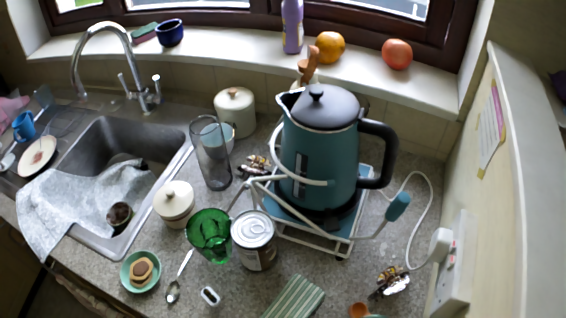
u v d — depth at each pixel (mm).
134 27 959
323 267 651
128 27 968
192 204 675
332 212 636
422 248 665
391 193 741
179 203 659
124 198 910
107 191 936
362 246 673
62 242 691
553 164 308
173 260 665
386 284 591
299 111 497
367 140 832
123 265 636
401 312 594
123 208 867
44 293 1515
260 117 886
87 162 957
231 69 805
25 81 1175
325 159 527
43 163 837
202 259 666
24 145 916
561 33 375
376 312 597
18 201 759
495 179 404
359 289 624
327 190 583
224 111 762
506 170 367
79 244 687
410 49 680
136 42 855
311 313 589
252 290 629
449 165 742
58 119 971
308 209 628
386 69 731
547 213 270
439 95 680
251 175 777
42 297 1501
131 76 944
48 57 957
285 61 749
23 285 1330
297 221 653
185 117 898
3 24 842
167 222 677
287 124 523
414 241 674
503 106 381
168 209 653
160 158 1016
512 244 302
